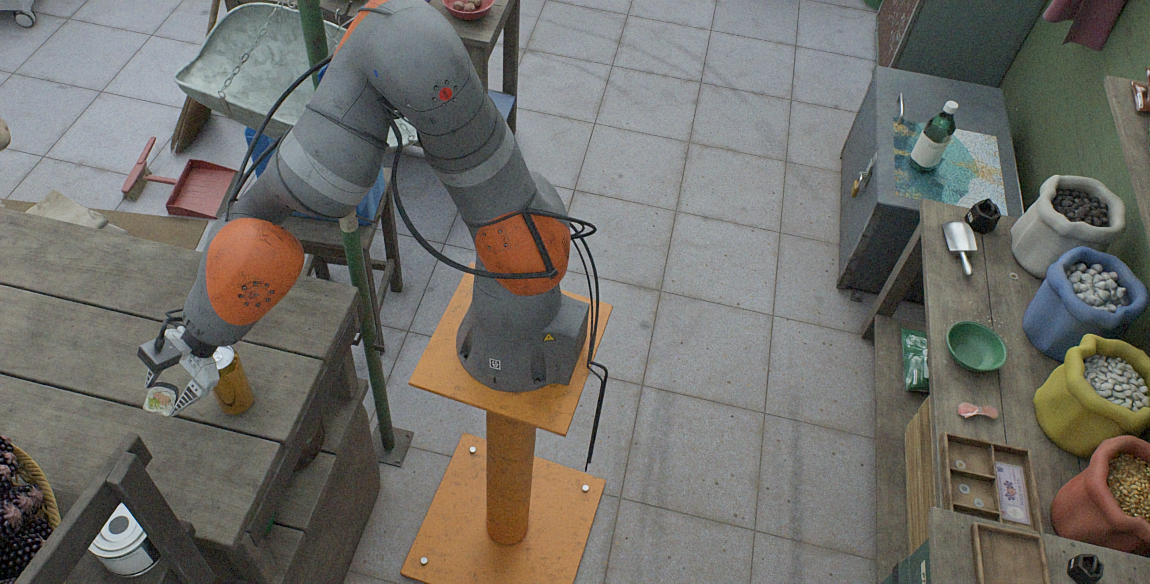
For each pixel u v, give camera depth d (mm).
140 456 1085
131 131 3482
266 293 1257
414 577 2407
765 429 2775
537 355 1703
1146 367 1994
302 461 1945
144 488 1075
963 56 3517
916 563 1770
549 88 3792
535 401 1724
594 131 3630
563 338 1664
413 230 1301
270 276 1242
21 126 3467
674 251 3233
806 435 2769
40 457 1604
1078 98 2846
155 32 3891
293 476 1954
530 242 1407
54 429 1641
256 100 2014
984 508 1966
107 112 3545
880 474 2530
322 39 1520
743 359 2942
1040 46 3247
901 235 2904
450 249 3181
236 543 1538
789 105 3806
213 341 1288
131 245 1931
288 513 1899
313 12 1473
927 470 2367
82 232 1947
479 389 1735
